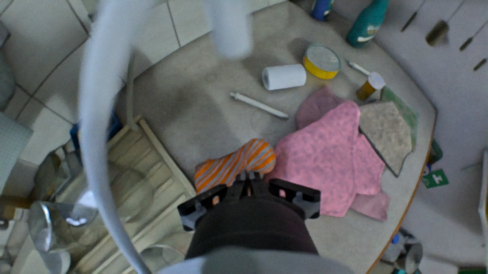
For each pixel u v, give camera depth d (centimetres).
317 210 13.9
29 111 16.5
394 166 30.5
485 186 17.8
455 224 43.3
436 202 53.5
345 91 36.0
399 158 31.1
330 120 29.3
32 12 7.7
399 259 75.4
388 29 37.8
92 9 15.4
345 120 29.1
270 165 22.2
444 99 33.5
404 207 28.0
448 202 46.0
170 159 27.3
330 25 44.4
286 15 44.1
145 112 32.0
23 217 17.9
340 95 35.5
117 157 27.3
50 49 14.5
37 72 14.5
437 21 20.6
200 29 37.1
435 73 32.3
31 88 14.9
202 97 33.5
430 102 38.7
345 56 40.0
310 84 35.8
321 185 25.7
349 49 41.2
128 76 24.7
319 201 13.8
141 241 23.6
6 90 7.2
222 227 7.6
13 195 18.0
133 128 25.0
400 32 34.9
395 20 33.6
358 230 26.7
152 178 26.9
